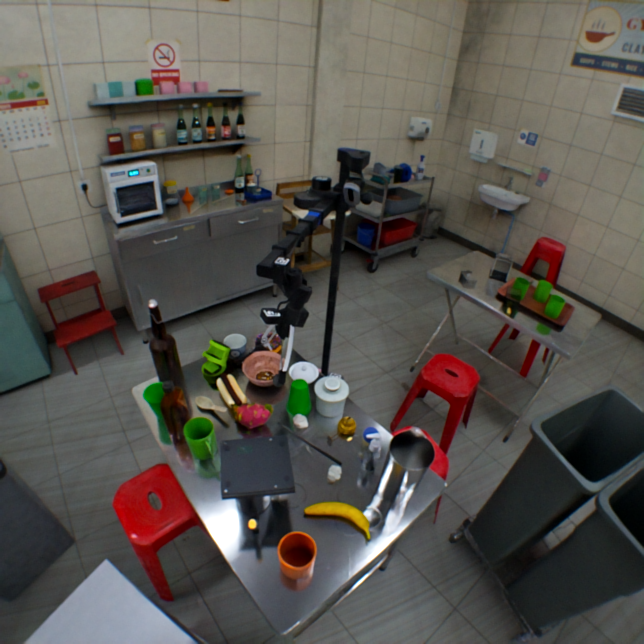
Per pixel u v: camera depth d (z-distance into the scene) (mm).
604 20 2325
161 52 1876
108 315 2264
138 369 2236
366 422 1135
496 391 2334
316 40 2440
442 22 3058
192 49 1977
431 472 997
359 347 2605
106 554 1318
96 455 1698
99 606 559
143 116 2022
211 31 1981
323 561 779
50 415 1851
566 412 1081
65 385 2048
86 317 2302
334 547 808
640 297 2891
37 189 1832
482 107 3476
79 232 2128
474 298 1825
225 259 2540
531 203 3463
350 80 2830
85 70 1678
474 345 2467
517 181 3497
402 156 3736
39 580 1178
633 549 696
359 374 2384
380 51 2840
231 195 2528
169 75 1981
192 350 2434
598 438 1223
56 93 1646
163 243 2129
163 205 2320
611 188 2802
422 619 1237
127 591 591
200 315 2762
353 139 3207
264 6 2080
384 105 3207
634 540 701
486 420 2124
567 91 2781
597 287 3195
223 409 1078
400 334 2768
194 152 2370
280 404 1168
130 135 1940
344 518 872
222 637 1138
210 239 2350
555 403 2266
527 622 1091
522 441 1999
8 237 1843
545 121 3041
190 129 2262
